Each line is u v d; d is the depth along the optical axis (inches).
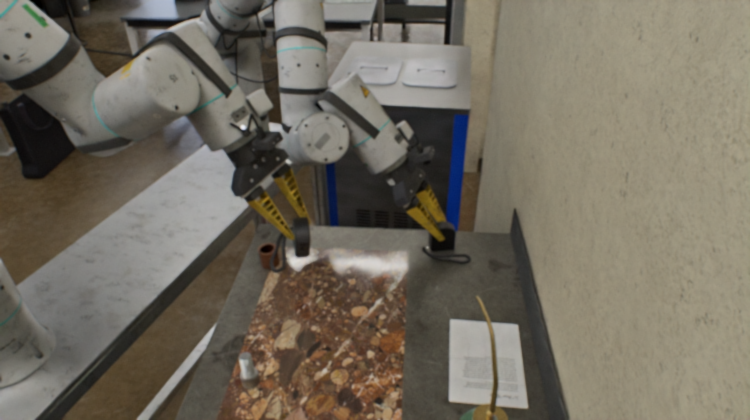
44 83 27.55
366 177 78.90
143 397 71.97
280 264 43.99
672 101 18.72
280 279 42.47
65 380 36.74
